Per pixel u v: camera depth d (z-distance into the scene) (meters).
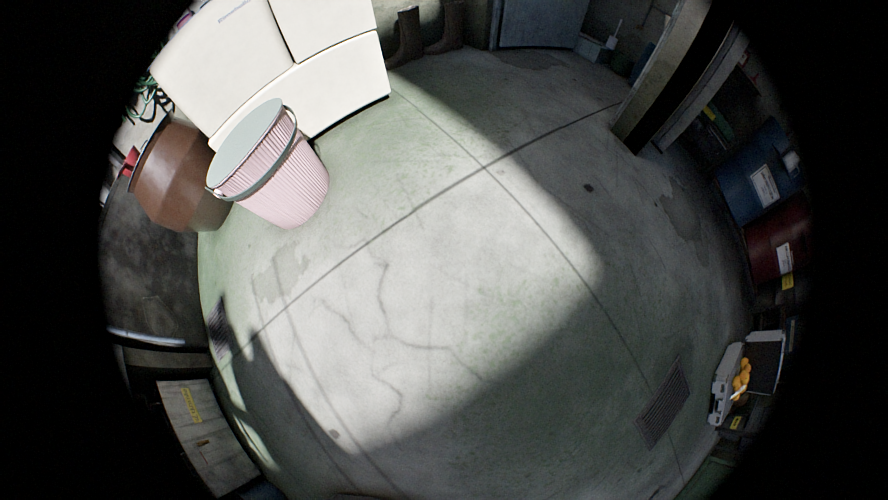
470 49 0.976
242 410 0.325
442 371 0.447
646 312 0.475
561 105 0.767
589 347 0.455
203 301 0.454
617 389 0.403
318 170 0.542
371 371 0.441
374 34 0.436
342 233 0.557
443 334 0.476
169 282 0.267
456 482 0.324
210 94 0.181
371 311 0.491
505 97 0.763
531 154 0.650
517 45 0.955
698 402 0.293
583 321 0.479
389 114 0.722
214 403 0.258
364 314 0.488
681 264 0.522
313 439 0.346
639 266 0.525
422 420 0.401
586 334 0.468
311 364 0.435
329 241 0.550
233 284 0.494
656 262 0.528
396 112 0.725
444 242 0.549
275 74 0.334
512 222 0.568
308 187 0.504
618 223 0.572
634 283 0.508
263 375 0.401
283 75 0.358
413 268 0.527
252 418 0.324
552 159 0.646
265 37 0.194
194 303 0.402
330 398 0.406
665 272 0.515
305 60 0.372
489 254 0.539
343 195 0.598
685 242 0.553
